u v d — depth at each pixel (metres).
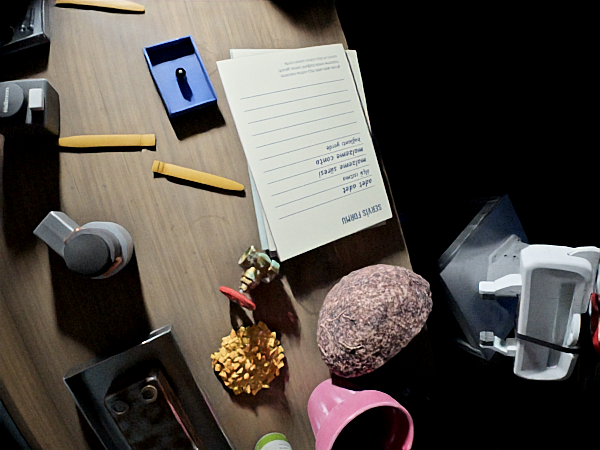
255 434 0.455
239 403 0.447
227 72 0.413
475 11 1.830
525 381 2.056
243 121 0.421
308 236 0.457
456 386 1.790
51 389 0.359
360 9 1.520
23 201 0.349
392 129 1.589
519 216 1.965
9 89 0.289
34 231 0.320
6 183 0.341
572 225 2.233
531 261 0.302
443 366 1.744
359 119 0.484
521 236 0.955
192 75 0.414
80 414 0.371
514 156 1.943
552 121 2.064
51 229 0.326
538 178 2.046
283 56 0.440
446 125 1.721
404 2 1.620
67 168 0.367
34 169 0.353
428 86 1.674
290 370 0.473
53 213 0.328
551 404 2.235
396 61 1.597
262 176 0.432
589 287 0.279
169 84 0.404
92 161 0.377
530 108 2.019
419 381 0.563
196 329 0.425
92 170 0.377
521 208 1.972
